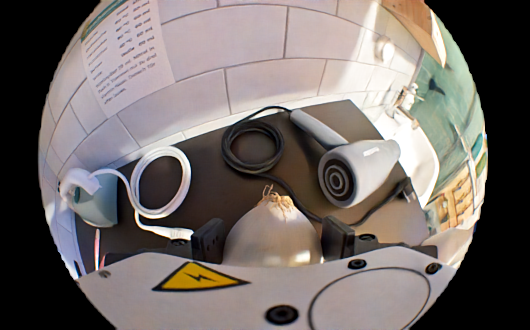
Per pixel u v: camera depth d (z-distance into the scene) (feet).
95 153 0.591
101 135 0.552
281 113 1.089
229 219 0.701
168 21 0.352
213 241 0.266
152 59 0.459
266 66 0.761
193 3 0.328
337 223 0.263
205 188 0.781
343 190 0.600
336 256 0.222
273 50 0.687
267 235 0.273
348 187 0.568
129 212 0.656
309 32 0.630
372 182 0.528
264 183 0.806
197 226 0.671
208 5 0.368
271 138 0.964
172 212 0.697
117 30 0.201
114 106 0.501
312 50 0.743
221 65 0.663
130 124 0.652
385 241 0.596
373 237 0.185
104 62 0.279
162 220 0.666
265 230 0.282
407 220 0.639
